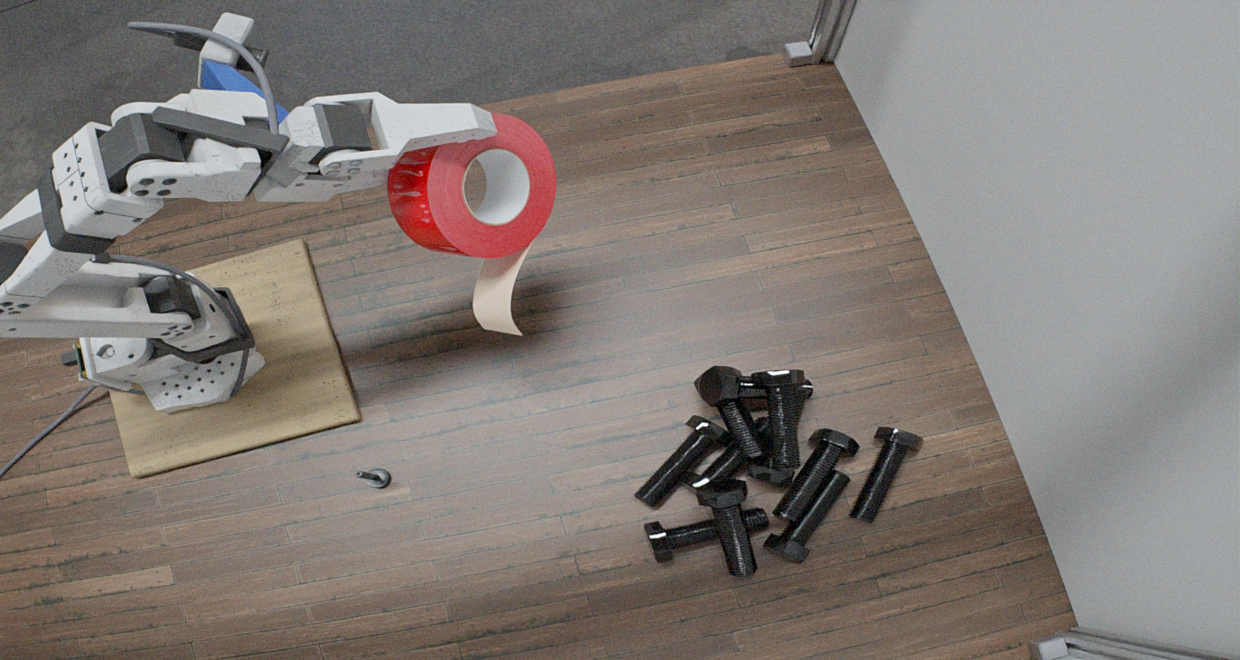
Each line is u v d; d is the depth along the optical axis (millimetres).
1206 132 331
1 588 595
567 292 660
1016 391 592
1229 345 360
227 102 382
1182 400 407
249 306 649
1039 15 414
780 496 617
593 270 665
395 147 404
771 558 604
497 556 605
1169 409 420
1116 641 519
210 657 583
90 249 381
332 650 586
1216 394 379
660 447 627
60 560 602
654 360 645
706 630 590
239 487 619
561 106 707
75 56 1739
